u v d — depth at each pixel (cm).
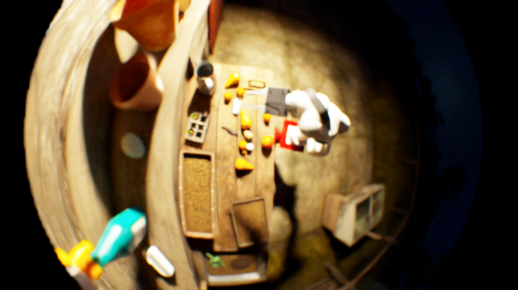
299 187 183.0
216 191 76.7
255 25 194.5
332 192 196.6
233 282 66.8
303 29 225.1
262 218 76.2
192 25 23.5
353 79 249.1
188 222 58.5
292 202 178.0
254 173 82.4
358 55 283.7
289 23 217.0
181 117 72.2
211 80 66.2
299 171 185.2
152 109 19.8
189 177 62.1
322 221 184.8
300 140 85.1
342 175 208.3
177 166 65.7
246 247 75.0
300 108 32.1
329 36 249.1
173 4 12.2
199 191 62.6
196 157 64.1
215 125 79.4
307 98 31.1
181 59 22.4
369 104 259.6
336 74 231.1
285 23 213.9
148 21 11.2
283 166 179.6
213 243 69.9
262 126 86.8
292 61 203.0
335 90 223.2
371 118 255.6
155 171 19.4
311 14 247.2
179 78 22.1
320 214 189.3
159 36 16.8
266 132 87.1
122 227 9.8
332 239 192.8
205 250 73.1
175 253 17.6
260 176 83.2
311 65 213.7
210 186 64.3
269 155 86.1
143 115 19.6
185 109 75.6
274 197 172.1
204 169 64.5
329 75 223.9
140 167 18.6
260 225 75.5
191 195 61.2
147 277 12.8
